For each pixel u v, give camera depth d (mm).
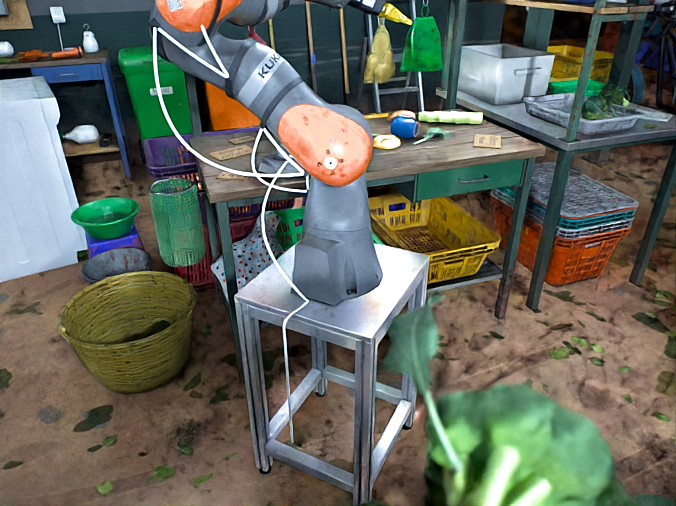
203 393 1960
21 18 3596
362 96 4688
